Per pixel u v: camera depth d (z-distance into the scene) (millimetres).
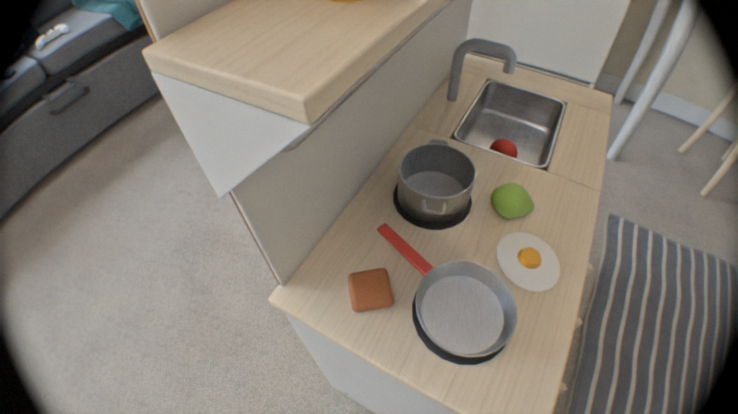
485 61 661
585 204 429
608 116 546
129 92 1419
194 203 1158
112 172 1277
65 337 856
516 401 291
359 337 335
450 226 413
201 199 1168
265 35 148
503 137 615
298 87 119
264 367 816
